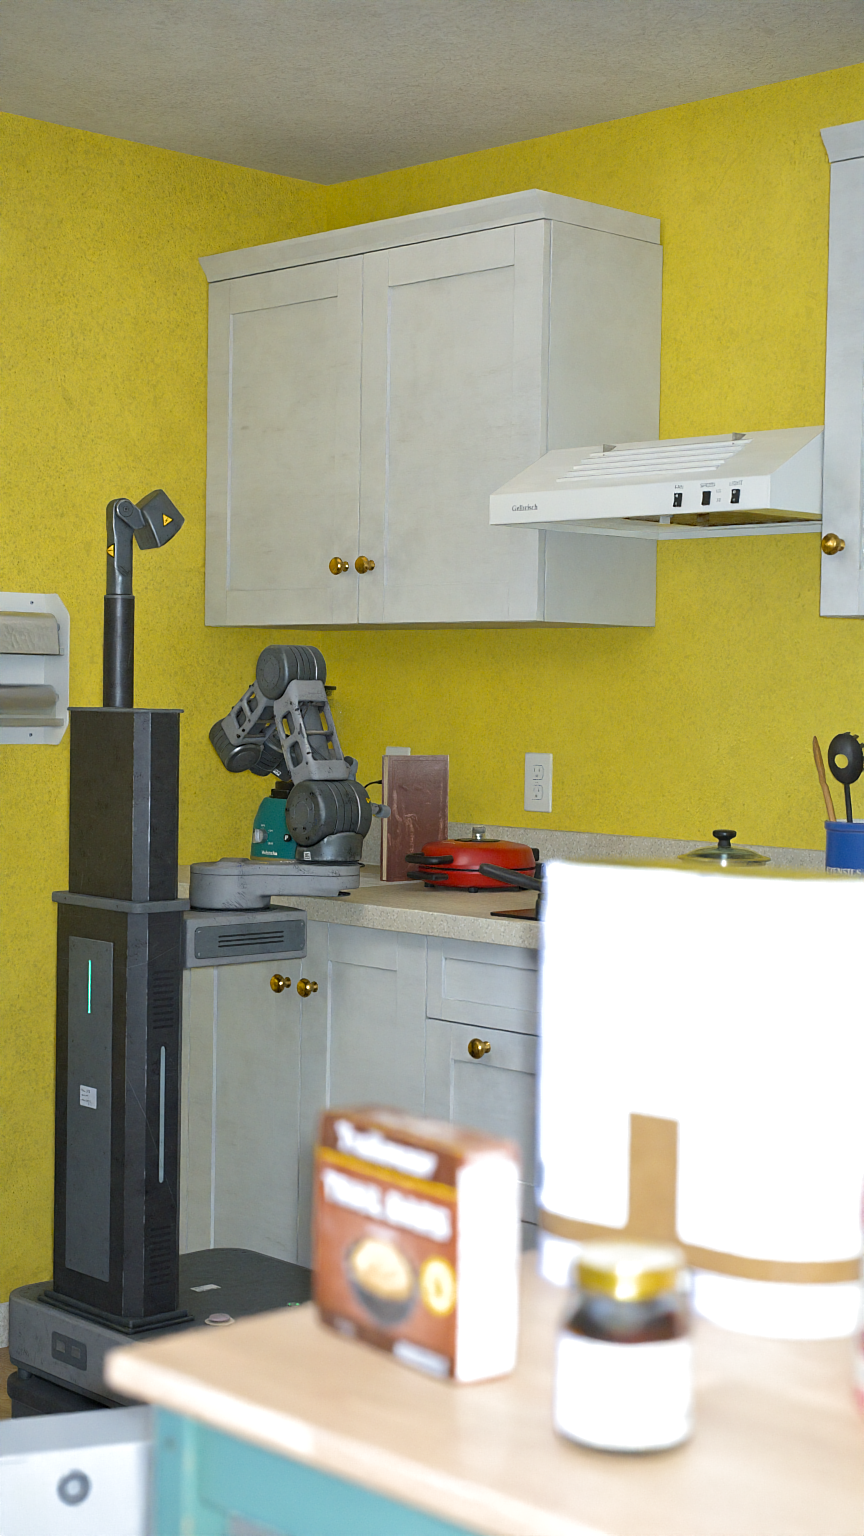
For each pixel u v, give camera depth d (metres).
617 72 3.867
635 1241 1.438
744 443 3.553
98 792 3.604
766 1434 1.194
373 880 4.259
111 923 3.555
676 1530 1.055
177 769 3.573
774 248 3.924
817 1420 1.219
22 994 4.304
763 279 3.942
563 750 4.300
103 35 3.699
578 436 3.962
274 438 4.420
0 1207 4.287
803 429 3.507
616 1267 1.154
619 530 4.038
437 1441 1.174
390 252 4.161
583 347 3.962
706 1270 1.399
